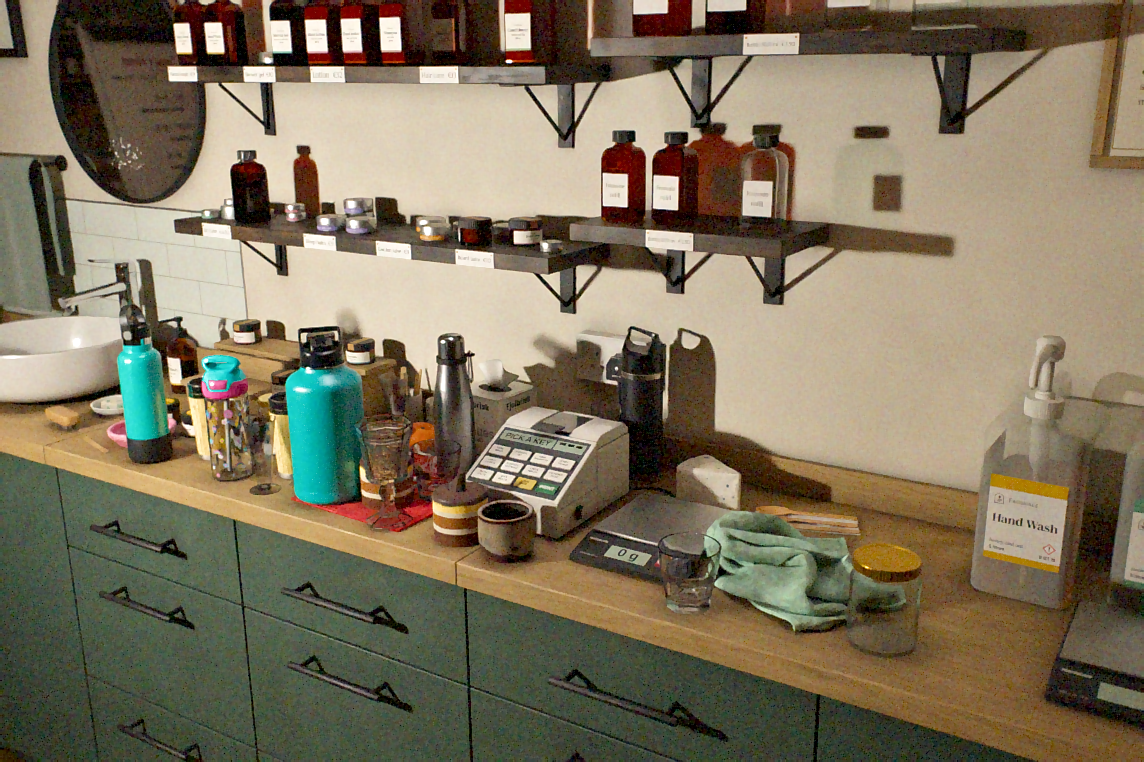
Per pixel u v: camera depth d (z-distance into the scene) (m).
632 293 1.935
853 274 1.714
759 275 1.725
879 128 1.639
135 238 2.629
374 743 1.828
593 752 1.572
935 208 1.624
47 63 2.644
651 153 1.849
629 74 1.835
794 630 1.401
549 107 1.933
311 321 2.382
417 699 1.745
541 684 1.595
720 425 1.905
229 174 2.406
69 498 2.139
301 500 1.823
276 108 2.283
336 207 2.261
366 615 1.703
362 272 2.267
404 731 1.781
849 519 1.733
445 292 2.162
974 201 1.593
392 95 2.113
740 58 1.727
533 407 1.878
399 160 2.143
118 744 2.262
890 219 1.663
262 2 2.232
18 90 2.729
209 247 2.497
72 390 2.319
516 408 1.994
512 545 1.575
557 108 1.925
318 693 1.875
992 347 1.629
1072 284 1.550
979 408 1.661
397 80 1.845
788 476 1.841
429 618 1.686
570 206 1.960
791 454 1.846
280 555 1.841
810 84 1.678
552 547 1.647
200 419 1.994
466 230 1.894
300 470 1.789
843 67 1.646
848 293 1.726
